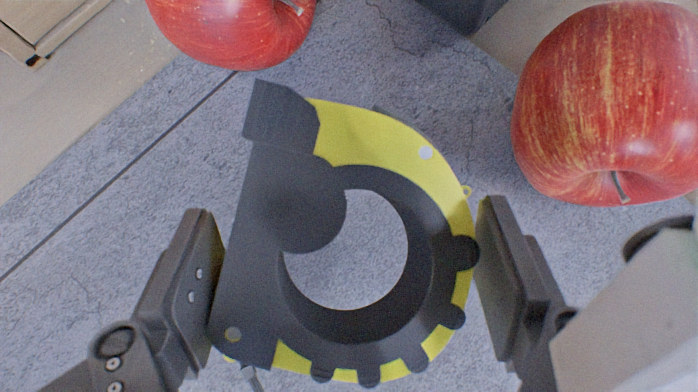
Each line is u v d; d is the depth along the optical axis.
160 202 0.220
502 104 0.222
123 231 0.217
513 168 0.212
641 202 0.176
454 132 0.219
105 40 0.255
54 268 0.214
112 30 0.256
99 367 0.094
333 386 0.189
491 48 0.234
